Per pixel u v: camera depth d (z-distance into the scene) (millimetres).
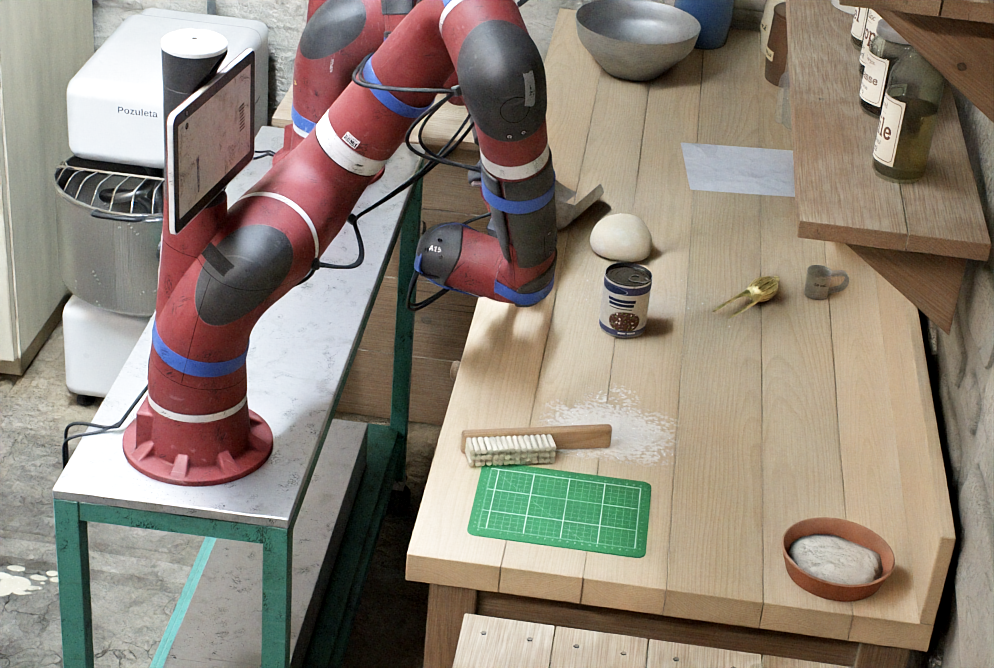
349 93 2368
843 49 2782
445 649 2415
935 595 2252
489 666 2222
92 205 3744
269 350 2745
